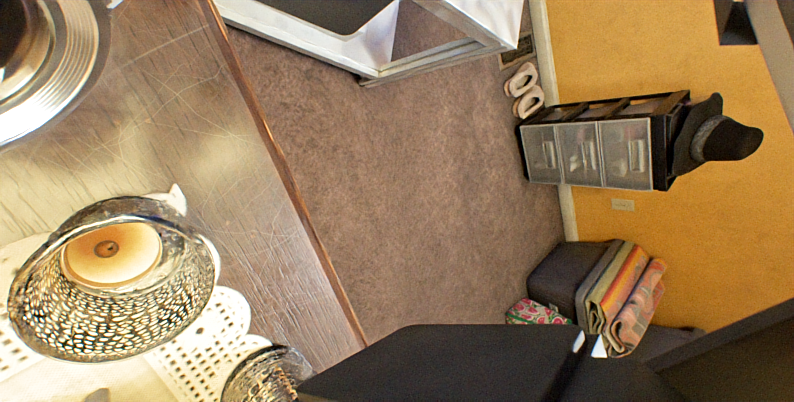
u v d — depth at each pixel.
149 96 0.202
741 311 1.713
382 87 1.228
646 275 1.738
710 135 1.221
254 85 0.953
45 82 0.052
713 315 1.816
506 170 1.762
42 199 0.179
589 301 1.676
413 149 1.348
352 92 1.152
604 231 2.049
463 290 1.626
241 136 0.236
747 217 1.520
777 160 1.372
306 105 1.054
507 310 1.884
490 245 1.732
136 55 0.197
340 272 1.185
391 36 1.069
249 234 0.245
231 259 0.239
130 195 0.201
